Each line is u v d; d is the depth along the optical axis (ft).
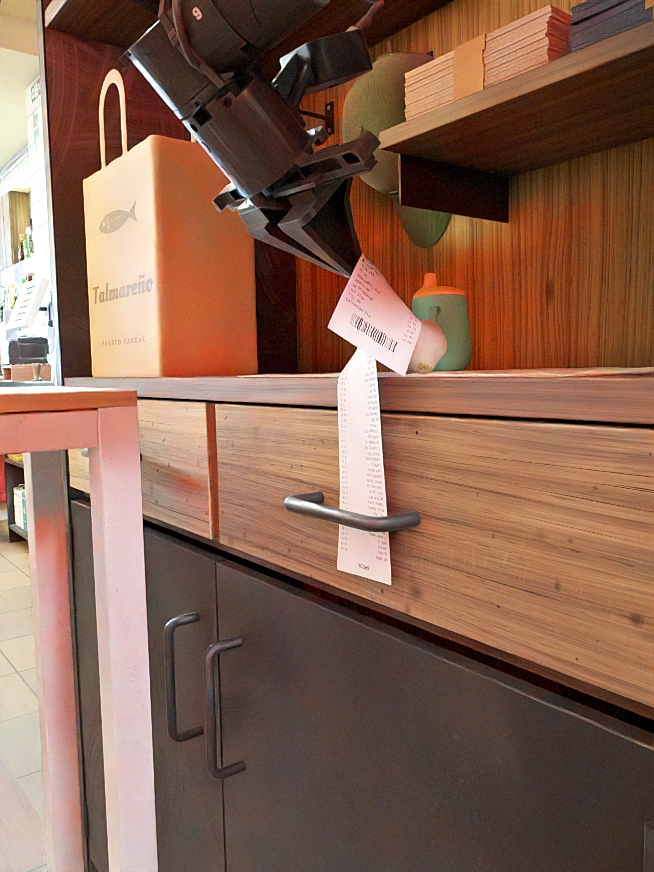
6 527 13.952
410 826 1.772
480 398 1.493
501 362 3.286
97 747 3.716
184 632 2.753
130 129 3.836
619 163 2.762
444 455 1.587
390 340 1.687
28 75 11.815
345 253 1.637
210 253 3.056
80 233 3.715
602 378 1.269
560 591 1.370
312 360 4.459
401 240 3.750
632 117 2.426
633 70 2.037
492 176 3.111
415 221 3.584
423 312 2.806
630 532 1.246
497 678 1.534
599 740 1.326
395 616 1.869
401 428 1.693
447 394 1.567
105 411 2.185
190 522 2.640
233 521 2.379
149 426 2.876
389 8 3.410
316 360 4.425
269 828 2.337
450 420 1.566
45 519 2.981
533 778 1.455
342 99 4.046
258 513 2.246
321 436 1.950
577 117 2.417
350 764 1.954
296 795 2.189
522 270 3.157
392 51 3.299
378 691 1.834
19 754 5.625
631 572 1.250
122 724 2.288
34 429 2.075
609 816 1.321
